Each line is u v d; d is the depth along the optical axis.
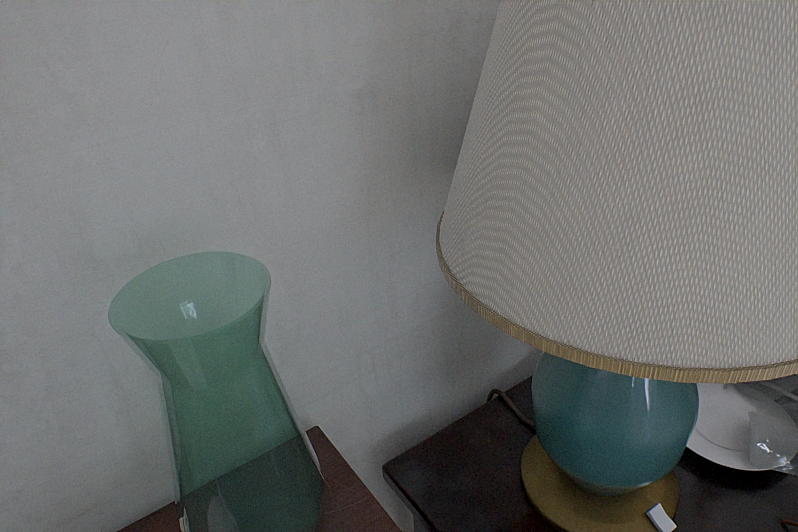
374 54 0.430
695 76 0.262
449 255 0.394
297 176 0.435
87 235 0.369
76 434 0.420
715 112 0.264
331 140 0.439
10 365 0.375
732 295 0.289
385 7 0.419
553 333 0.326
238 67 0.378
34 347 0.379
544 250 0.318
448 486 0.563
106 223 0.372
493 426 0.621
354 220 0.482
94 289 0.385
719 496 0.536
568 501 0.521
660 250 0.288
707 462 0.567
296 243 0.459
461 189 0.379
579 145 0.293
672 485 0.535
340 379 0.549
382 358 0.569
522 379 0.729
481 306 0.357
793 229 0.280
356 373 0.557
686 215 0.280
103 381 0.415
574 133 0.293
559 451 0.480
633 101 0.274
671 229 0.284
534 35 0.303
